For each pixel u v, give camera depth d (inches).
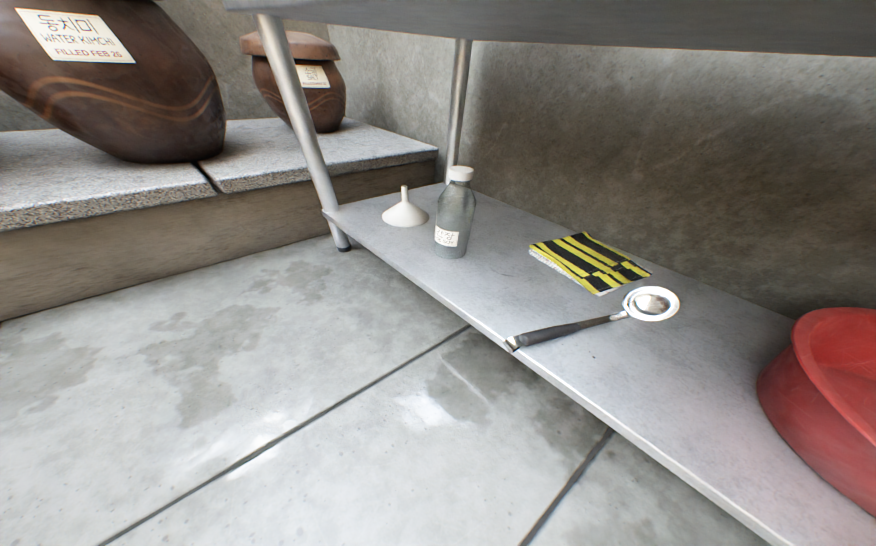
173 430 15.69
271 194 25.74
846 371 14.85
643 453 16.31
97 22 15.75
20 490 13.29
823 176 15.63
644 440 11.64
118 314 21.80
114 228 20.63
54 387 17.13
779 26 6.60
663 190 21.34
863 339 13.92
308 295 24.74
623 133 21.07
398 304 24.56
